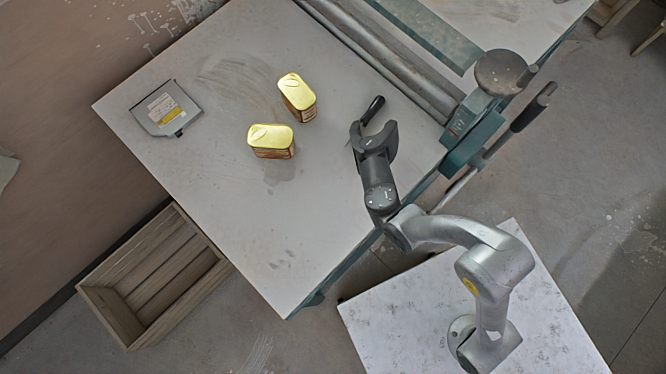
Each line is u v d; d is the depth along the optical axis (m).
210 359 1.565
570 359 0.824
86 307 1.628
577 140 1.852
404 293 0.867
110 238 1.567
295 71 1.006
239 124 0.961
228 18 1.059
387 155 0.861
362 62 1.014
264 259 0.859
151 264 1.673
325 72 1.005
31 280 1.379
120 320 1.469
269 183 0.913
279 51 1.025
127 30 0.964
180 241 1.703
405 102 0.978
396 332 0.842
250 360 1.563
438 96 0.908
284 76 0.909
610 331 1.591
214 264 1.680
